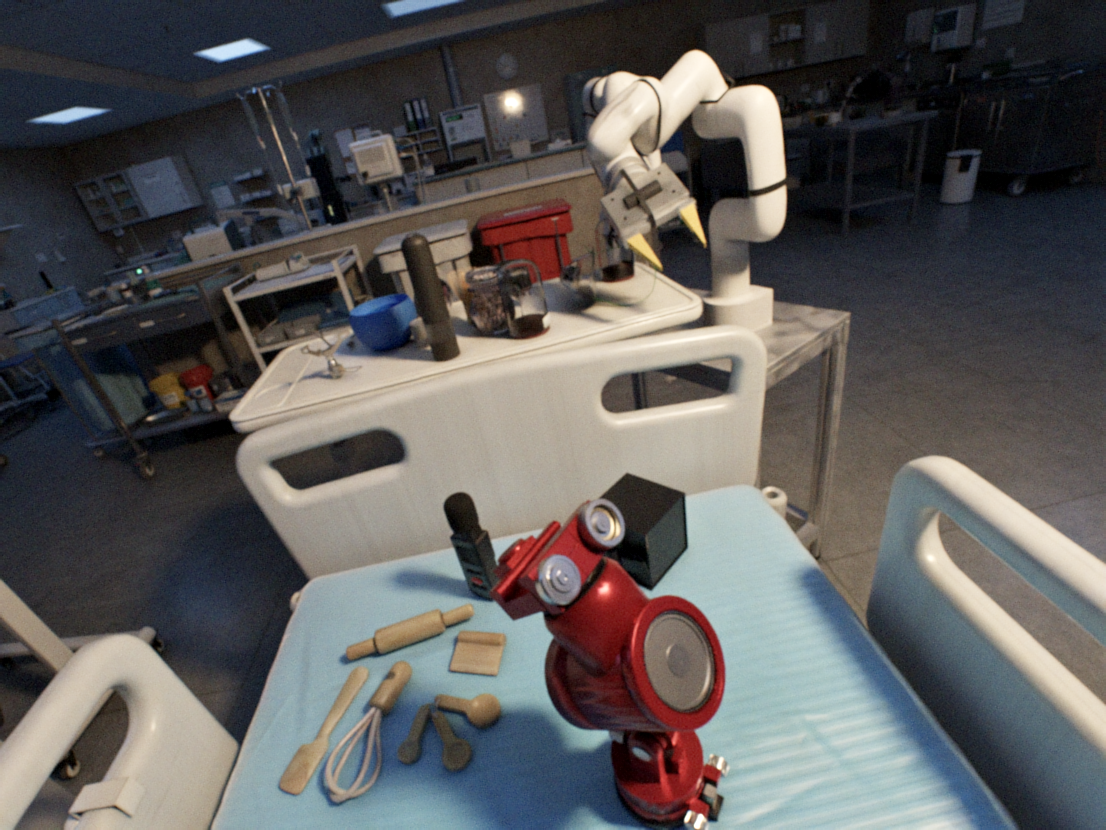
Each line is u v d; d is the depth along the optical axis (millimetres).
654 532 712
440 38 5580
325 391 917
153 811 551
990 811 448
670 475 953
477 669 682
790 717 556
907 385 2188
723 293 1125
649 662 383
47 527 2617
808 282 3504
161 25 3615
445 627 752
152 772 562
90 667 522
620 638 387
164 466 2984
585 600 389
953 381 2144
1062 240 3307
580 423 880
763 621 666
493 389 833
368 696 684
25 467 3451
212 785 645
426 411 840
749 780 512
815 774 505
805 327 1116
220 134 6222
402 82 6176
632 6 6024
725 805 496
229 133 6229
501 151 6670
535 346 896
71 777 1319
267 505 896
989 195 4623
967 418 1914
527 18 5553
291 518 915
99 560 2246
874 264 3573
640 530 701
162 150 6230
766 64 6183
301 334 2670
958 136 5030
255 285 2701
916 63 5920
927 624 576
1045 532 429
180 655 1658
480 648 705
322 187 5756
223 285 2635
